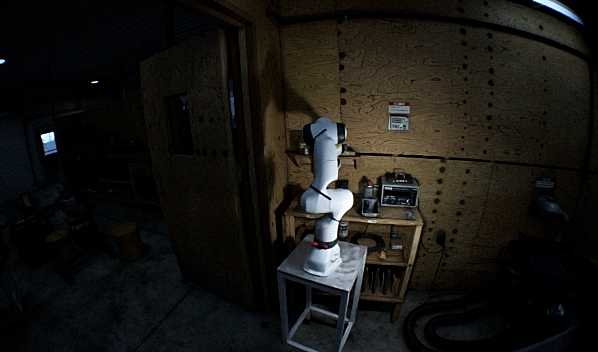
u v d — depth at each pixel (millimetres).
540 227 1259
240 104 1358
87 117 4716
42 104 5715
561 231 1048
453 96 1316
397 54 1368
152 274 2309
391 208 1493
